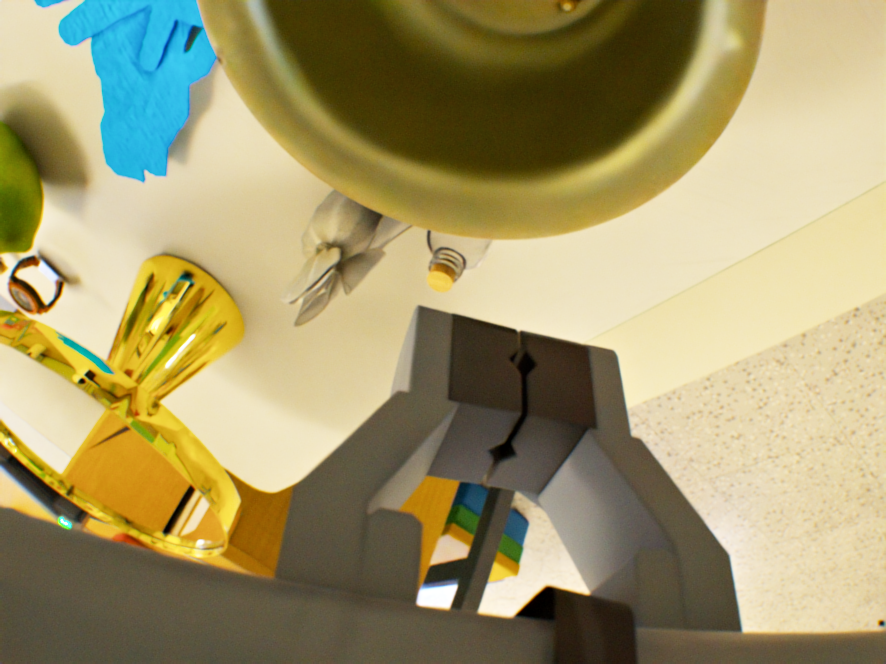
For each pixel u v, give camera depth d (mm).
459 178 303
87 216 602
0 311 432
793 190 366
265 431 783
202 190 527
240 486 1045
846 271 680
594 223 281
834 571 1791
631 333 858
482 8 342
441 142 317
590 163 274
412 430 76
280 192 503
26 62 481
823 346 1234
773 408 1401
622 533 80
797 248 685
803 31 299
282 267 563
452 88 341
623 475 79
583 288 477
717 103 225
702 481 1666
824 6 285
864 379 1253
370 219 446
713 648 57
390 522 66
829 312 726
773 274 720
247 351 673
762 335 787
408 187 306
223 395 756
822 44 300
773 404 1392
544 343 93
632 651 53
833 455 1441
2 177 501
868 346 1192
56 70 478
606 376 91
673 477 1691
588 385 89
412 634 52
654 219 416
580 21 327
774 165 360
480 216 301
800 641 59
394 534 65
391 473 71
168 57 420
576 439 86
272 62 282
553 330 516
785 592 1959
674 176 252
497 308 518
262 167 490
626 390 936
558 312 501
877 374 1231
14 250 561
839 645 59
